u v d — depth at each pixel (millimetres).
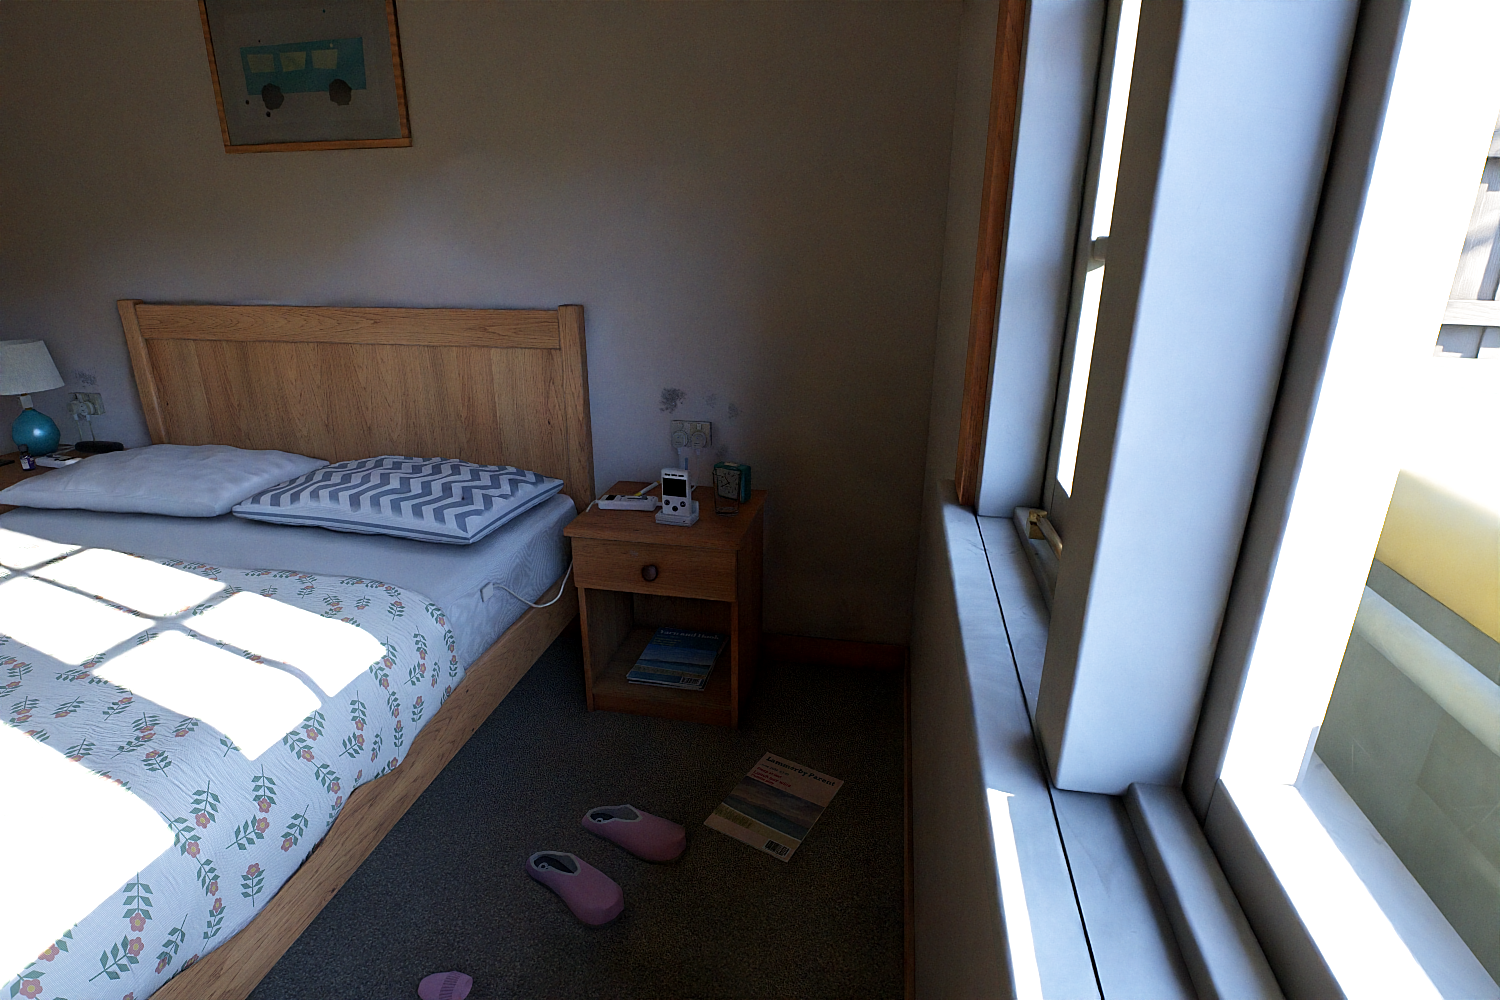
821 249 1886
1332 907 293
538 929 1381
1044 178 722
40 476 1984
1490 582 440
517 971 1299
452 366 2141
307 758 1106
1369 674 579
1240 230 312
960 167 1446
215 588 1459
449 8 1867
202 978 960
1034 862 373
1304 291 317
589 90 1868
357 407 2245
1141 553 365
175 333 2275
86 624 1311
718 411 2076
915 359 1929
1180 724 390
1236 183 307
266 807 1023
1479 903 457
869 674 2213
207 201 2168
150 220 2225
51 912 785
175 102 2088
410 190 2040
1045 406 791
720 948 1347
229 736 1048
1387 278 287
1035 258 747
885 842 1591
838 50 1734
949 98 1723
